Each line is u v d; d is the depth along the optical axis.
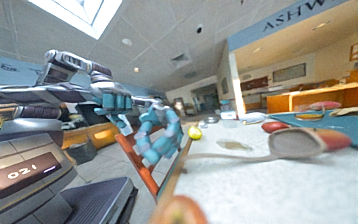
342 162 0.137
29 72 1.303
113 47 1.333
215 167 0.177
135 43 1.338
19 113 0.388
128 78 2.483
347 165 0.131
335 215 0.085
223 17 1.189
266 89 3.039
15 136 0.347
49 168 0.360
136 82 2.891
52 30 0.958
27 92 0.288
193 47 1.687
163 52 1.666
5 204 0.263
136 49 1.461
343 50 2.041
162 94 5.061
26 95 0.286
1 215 0.256
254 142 0.240
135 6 0.887
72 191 0.592
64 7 0.906
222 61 2.283
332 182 0.113
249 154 0.196
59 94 0.327
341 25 1.475
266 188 0.121
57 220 0.378
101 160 1.407
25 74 1.270
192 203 0.086
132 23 1.043
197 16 1.108
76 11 1.004
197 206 0.084
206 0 0.956
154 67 2.152
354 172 0.120
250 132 0.308
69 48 1.211
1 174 0.268
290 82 2.942
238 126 0.394
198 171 0.175
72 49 1.235
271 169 0.148
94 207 0.449
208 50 1.878
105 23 1.006
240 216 0.098
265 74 3.146
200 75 3.422
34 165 0.326
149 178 0.340
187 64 2.327
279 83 3.065
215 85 4.967
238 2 1.035
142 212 0.542
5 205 0.263
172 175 0.177
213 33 1.439
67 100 0.355
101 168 1.159
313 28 1.411
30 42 1.038
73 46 1.193
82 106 1.872
